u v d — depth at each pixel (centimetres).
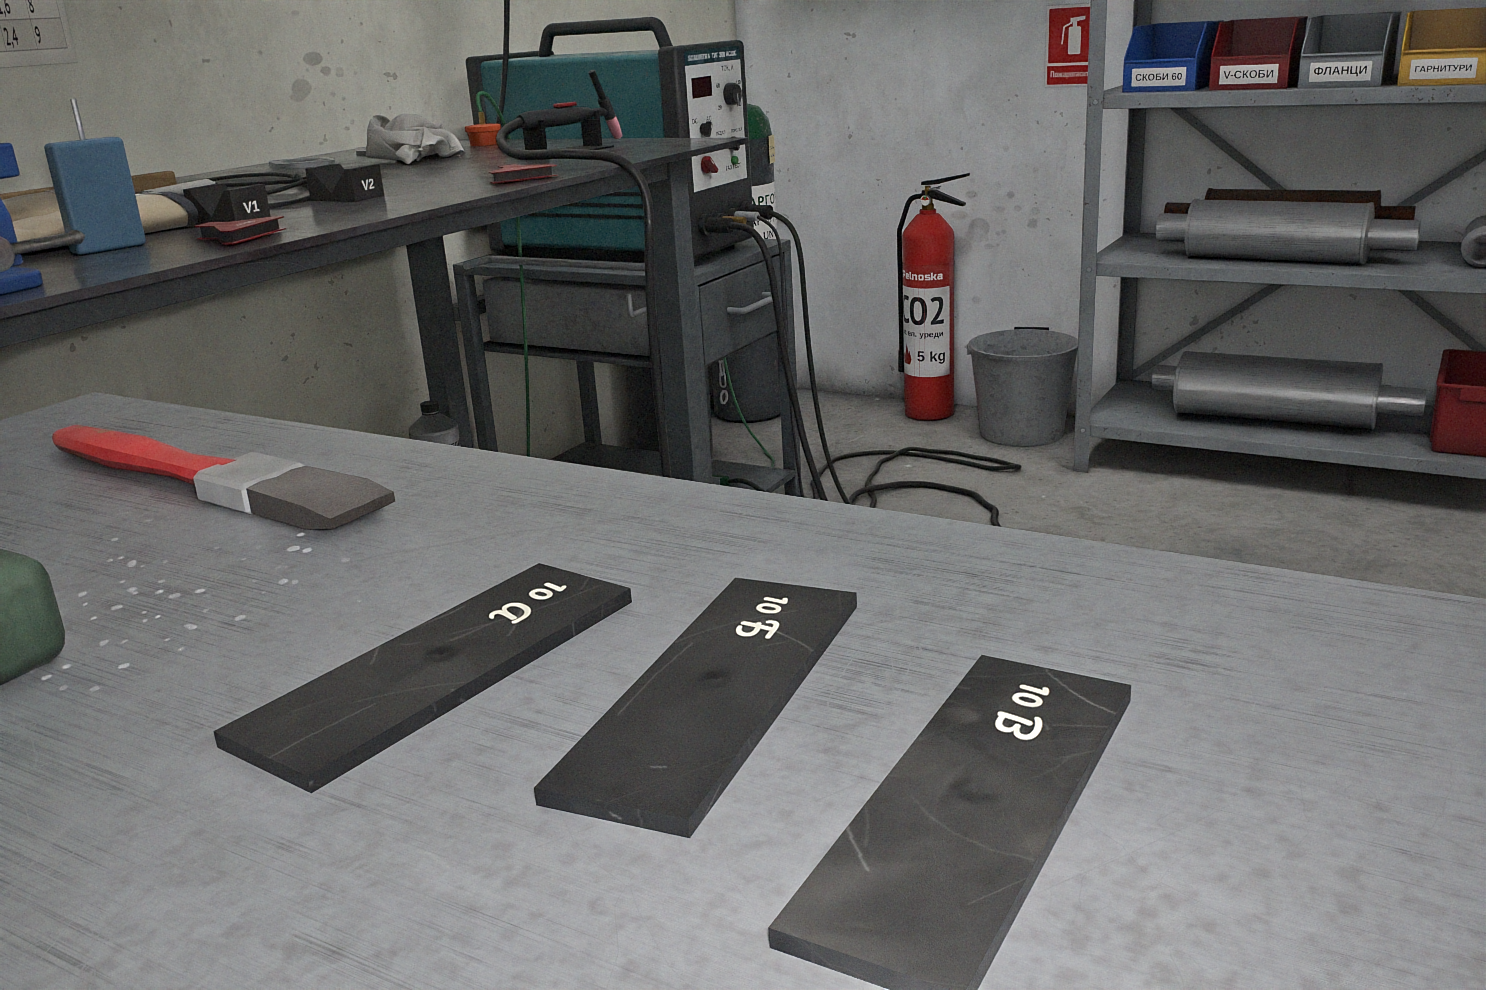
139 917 26.6
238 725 32.8
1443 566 240.2
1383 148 281.1
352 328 243.3
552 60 239.7
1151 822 27.5
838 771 30.1
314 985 24.3
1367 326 295.0
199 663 37.3
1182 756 29.8
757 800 29.2
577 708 33.6
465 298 260.3
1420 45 259.8
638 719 31.9
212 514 49.1
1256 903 24.9
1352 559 245.5
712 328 240.3
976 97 322.7
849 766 30.2
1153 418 295.3
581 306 251.7
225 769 31.8
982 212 332.1
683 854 27.5
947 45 321.9
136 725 34.1
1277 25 271.6
